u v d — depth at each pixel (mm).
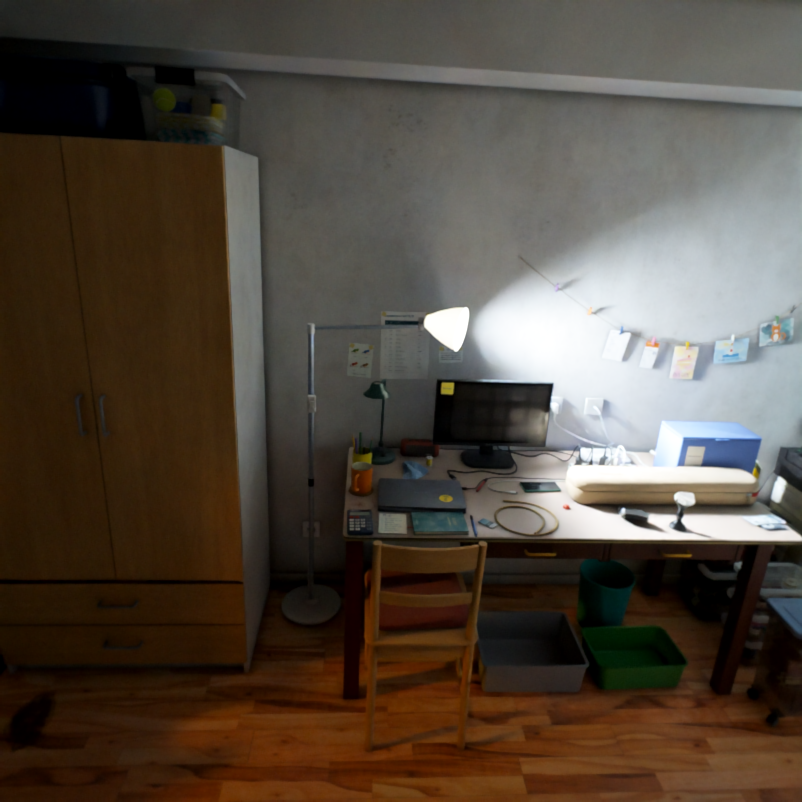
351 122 2204
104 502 2000
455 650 1908
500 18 1883
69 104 1697
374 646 1869
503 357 2539
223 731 2038
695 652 2519
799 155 2344
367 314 2442
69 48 1927
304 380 2517
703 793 1907
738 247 2448
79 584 2099
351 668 2145
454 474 2381
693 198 2372
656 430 2698
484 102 2210
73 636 2168
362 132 2218
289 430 2586
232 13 1833
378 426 2606
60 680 2211
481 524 2021
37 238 1715
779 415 2713
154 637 2191
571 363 2567
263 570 2593
